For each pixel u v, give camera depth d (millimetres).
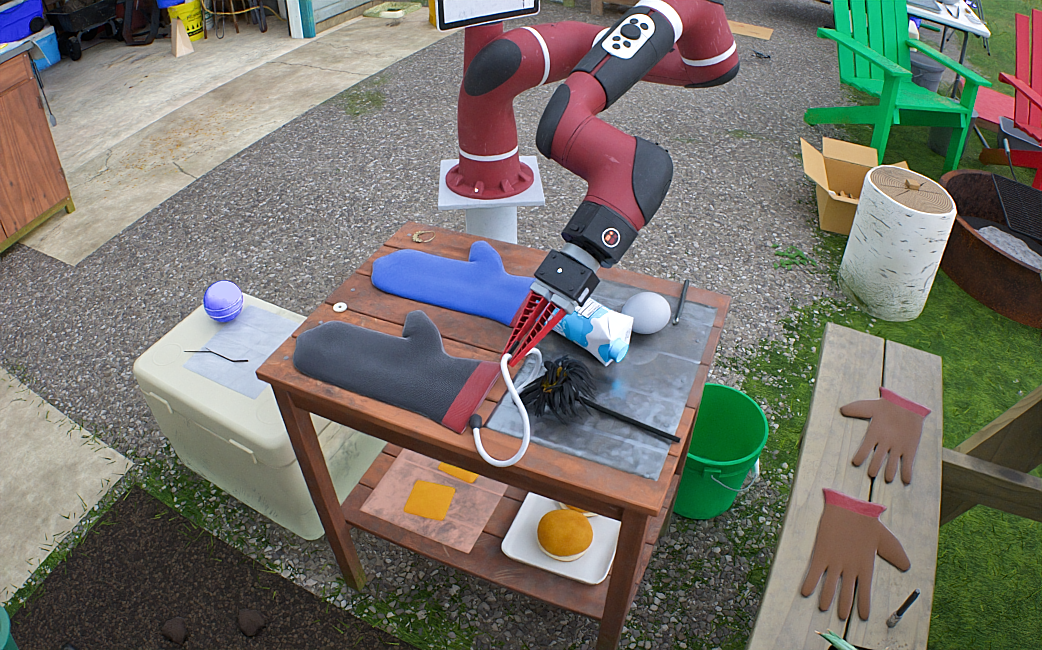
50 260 2537
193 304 2247
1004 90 4327
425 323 1061
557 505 1324
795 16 5376
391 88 3758
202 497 1626
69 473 1667
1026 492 1084
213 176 3008
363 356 1016
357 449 1559
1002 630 1225
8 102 2313
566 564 1221
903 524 1007
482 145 1506
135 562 1464
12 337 2141
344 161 3033
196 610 1378
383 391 964
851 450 1139
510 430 915
